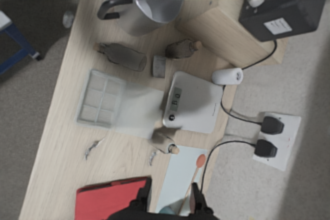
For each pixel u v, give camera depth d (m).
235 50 0.436
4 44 0.811
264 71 0.526
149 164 0.422
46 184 0.316
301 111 0.424
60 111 0.310
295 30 0.296
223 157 0.576
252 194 0.474
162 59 0.392
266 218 0.433
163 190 0.468
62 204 0.337
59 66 0.940
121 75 0.359
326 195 0.355
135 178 0.415
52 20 0.893
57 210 0.333
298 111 0.429
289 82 0.461
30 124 0.912
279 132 0.438
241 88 0.579
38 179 0.308
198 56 0.462
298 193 0.393
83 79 0.322
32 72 0.882
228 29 0.353
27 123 0.904
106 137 0.362
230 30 0.354
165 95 0.425
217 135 0.557
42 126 0.942
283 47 0.434
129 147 0.395
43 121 0.941
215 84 0.489
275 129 0.433
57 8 0.896
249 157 0.504
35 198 0.310
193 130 0.471
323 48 0.417
